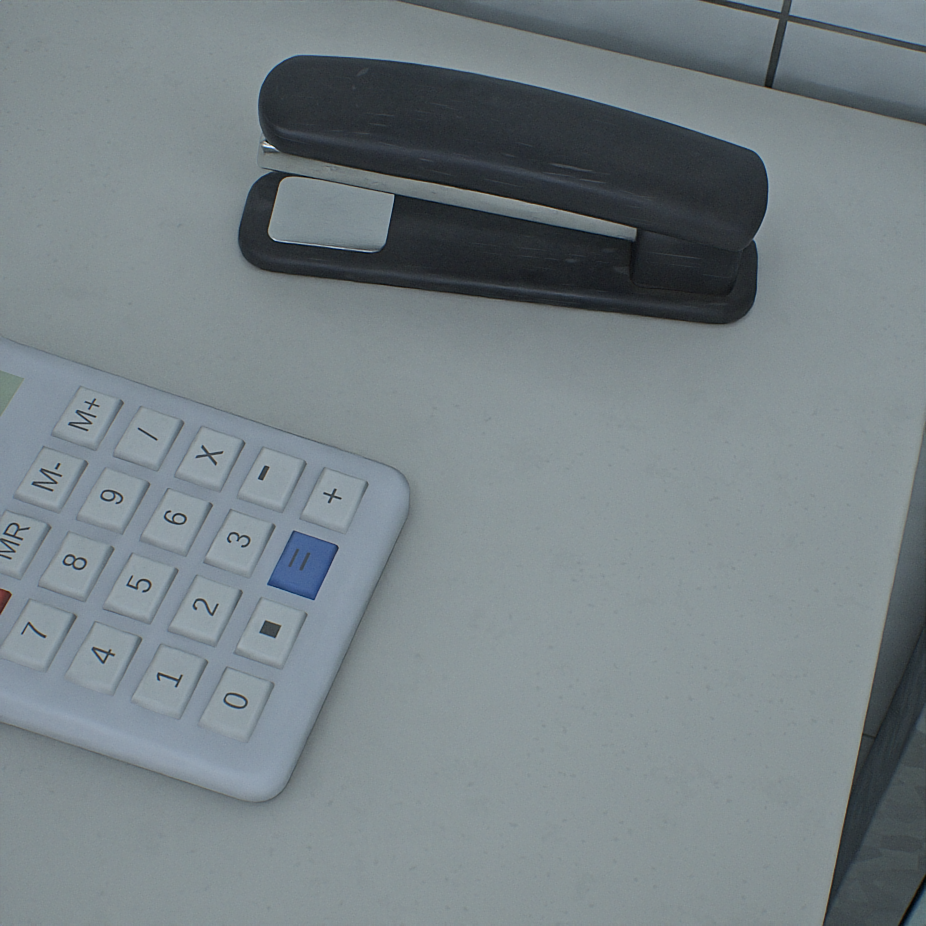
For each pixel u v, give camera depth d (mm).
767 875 470
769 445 549
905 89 637
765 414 556
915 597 841
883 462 548
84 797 472
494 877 466
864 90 642
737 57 646
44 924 453
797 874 471
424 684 497
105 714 470
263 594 494
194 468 511
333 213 580
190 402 526
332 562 502
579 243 580
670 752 489
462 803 477
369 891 462
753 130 625
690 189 542
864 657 509
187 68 627
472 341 566
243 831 469
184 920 455
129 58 628
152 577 490
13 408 519
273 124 536
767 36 636
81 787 474
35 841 465
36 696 470
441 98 540
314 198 583
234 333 562
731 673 504
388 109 536
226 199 594
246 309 568
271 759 467
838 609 517
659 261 561
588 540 526
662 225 545
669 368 564
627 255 578
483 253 576
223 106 618
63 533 498
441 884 464
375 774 481
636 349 567
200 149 606
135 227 585
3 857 462
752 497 538
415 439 543
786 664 506
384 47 638
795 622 514
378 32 643
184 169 600
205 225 587
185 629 483
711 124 626
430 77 545
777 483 541
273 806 474
